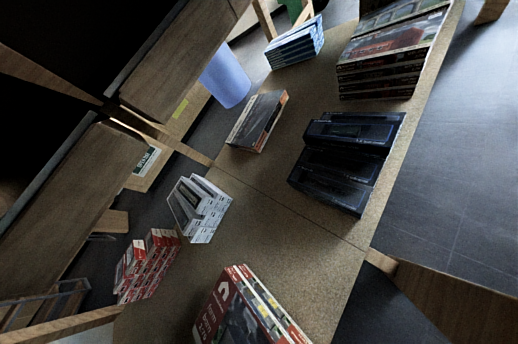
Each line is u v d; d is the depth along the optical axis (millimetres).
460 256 368
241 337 310
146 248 665
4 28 193
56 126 549
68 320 702
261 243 490
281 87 845
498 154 404
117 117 593
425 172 473
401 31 358
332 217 403
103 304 1318
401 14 381
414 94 420
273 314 339
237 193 666
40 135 527
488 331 97
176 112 1718
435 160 472
